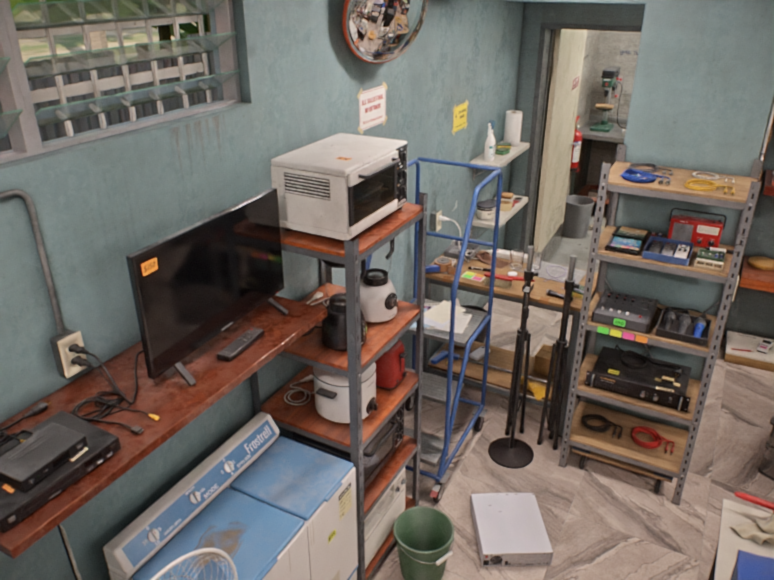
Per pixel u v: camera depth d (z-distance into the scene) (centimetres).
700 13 278.1
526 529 304.4
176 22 208.1
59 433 151.8
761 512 226.3
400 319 263.6
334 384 248.5
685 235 306.6
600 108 669.2
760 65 274.8
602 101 713.5
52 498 144.0
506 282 359.8
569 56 514.2
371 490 275.0
